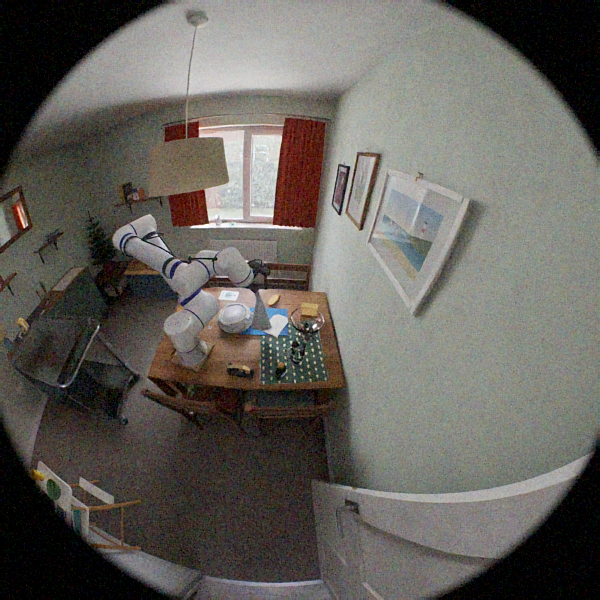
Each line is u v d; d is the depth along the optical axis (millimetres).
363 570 206
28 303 715
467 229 330
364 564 223
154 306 2231
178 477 930
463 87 193
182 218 1951
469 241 329
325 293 1724
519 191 181
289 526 802
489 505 76
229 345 1160
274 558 567
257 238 2327
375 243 787
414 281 532
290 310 1458
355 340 1000
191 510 751
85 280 1452
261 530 749
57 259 1142
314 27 280
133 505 582
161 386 1020
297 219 2163
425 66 262
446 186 372
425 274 481
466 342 336
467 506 103
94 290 1625
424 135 401
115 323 1882
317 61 583
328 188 1668
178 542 490
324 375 1087
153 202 1827
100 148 1117
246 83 920
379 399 692
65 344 701
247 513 843
